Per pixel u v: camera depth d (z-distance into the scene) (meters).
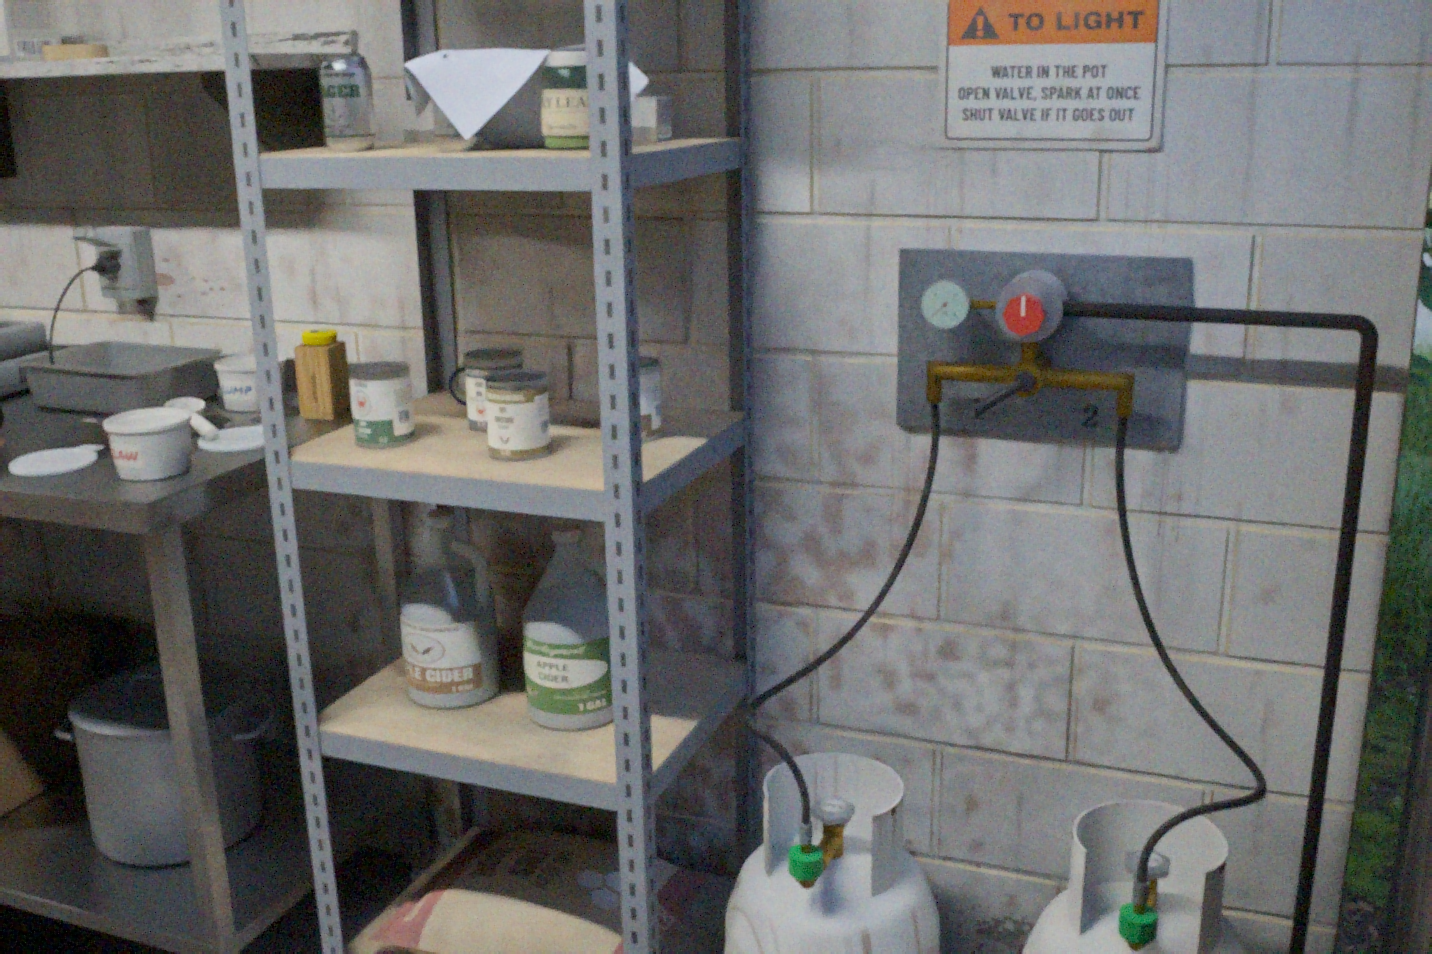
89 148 2.476
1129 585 2.000
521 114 1.803
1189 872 1.877
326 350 2.196
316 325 2.399
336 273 2.352
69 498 1.855
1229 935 1.808
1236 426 1.886
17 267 2.612
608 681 2.013
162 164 2.426
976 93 1.891
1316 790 1.892
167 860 2.238
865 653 2.180
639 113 1.905
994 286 1.944
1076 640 2.054
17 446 2.102
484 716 2.065
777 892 1.926
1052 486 2.003
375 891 2.527
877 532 2.119
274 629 2.614
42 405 2.331
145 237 2.458
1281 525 1.903
